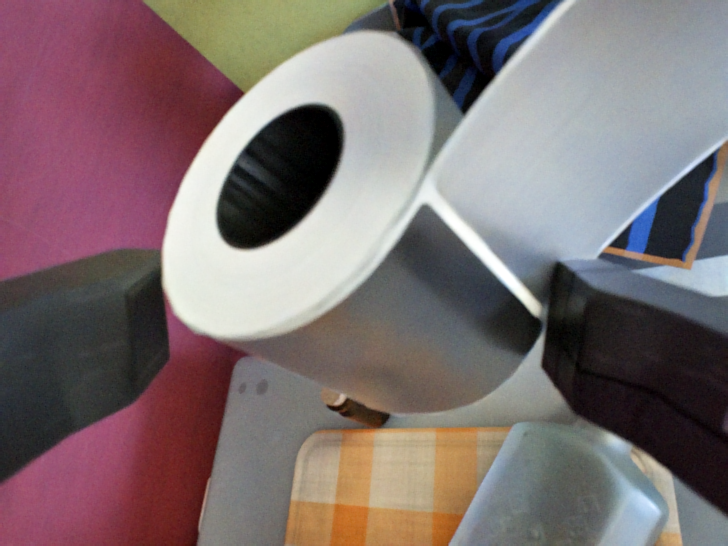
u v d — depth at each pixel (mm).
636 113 98
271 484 377
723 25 93
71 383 90
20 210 447
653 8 85
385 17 548
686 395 81
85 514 449
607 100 93
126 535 474
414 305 88
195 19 603
